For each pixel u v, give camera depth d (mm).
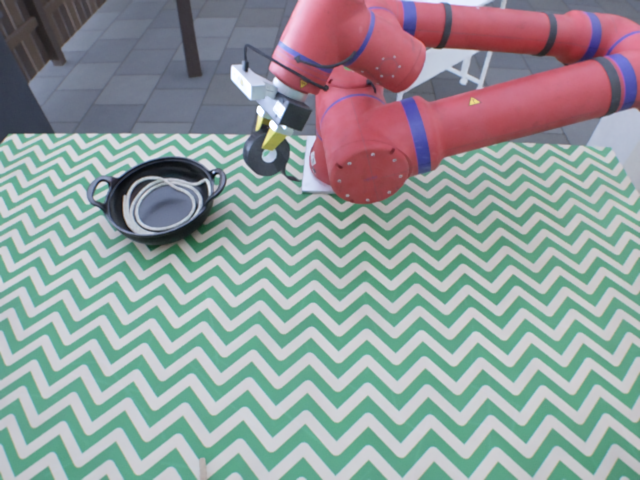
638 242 975
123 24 3719
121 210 1016
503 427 715
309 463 685
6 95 1769
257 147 744
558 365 785
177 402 753
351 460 688
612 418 714
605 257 948
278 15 3745
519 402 742
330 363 800
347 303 885
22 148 1238
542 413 727
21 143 1255
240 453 696
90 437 709
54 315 868
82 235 1011
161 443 705
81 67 3227
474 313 864
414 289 904
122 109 2825
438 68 2332
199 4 3956
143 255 971
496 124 790
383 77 711
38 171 1167
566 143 2540
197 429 722
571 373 773
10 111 1802
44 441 701
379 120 804
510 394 752
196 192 1069
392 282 917
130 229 996
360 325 851
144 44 3441
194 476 672
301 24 636
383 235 1001
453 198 1077
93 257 968
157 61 3243
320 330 845
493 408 737
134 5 4002
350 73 919
